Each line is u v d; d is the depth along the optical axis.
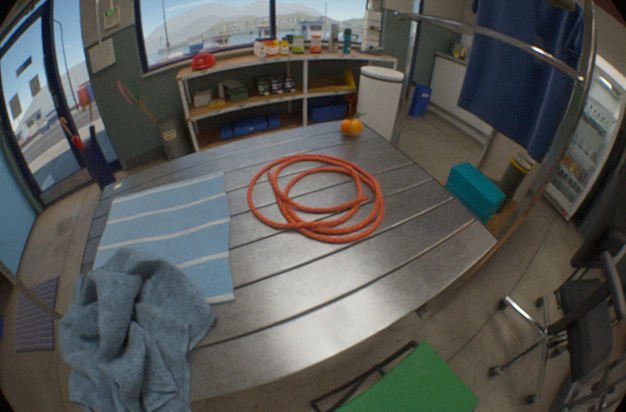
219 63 1.356
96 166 1.295
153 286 0.260
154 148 1.734
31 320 0.473
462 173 0.988
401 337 0.835
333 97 2.103
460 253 0.333
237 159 0.510
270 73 1.731
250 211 0.394
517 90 0.484
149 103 1.450
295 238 0.354
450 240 0.353
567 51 0.224
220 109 1.447
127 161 1.647
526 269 1.017
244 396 0.644
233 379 0.201
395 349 0.798
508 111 0.556
